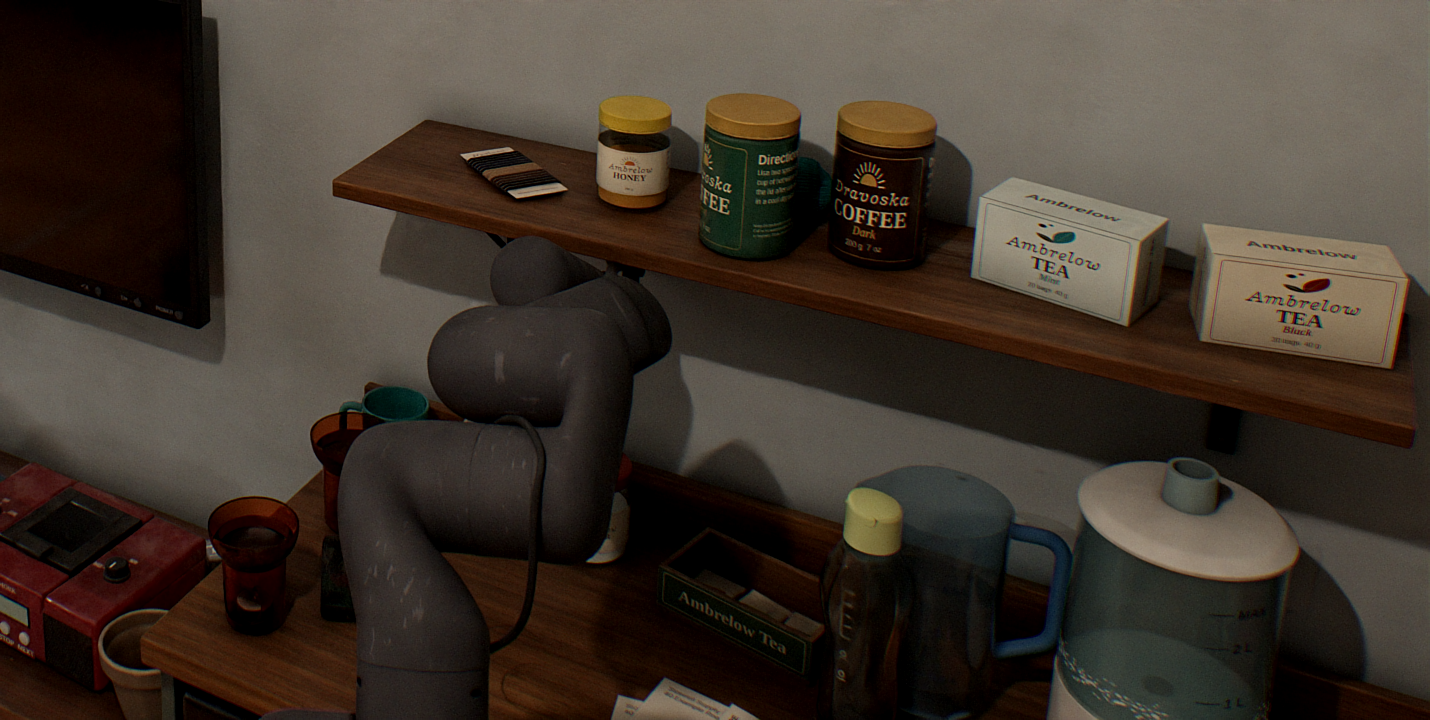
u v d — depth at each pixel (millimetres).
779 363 1720
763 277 1475
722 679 1563
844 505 1718
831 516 1729
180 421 2236
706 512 1771
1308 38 1380
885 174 1457
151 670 1800
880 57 1585
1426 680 1447
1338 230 1401
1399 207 1372
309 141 1997
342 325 2037
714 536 1708
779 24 1633
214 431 2204
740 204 1493
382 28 1899
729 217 1501
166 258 2018
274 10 1980
